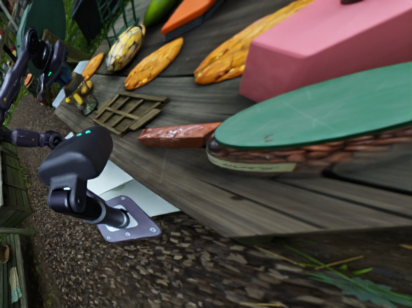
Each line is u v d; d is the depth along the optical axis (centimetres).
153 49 47.4
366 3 20.7
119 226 16.8
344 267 56.4
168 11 47.2
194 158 31.5
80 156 9.5
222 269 66.4
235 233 26.4
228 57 32.7
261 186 26.4
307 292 58.4
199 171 30.5
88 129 12.5
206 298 67.5
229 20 37.3
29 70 147.8
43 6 123.7
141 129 40.8
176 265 73.5
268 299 61.0
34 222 174.0
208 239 69.6
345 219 23.1
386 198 22.6
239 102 30.9
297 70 22.8
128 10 62.3
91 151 9.9
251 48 25.2
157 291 76.1
